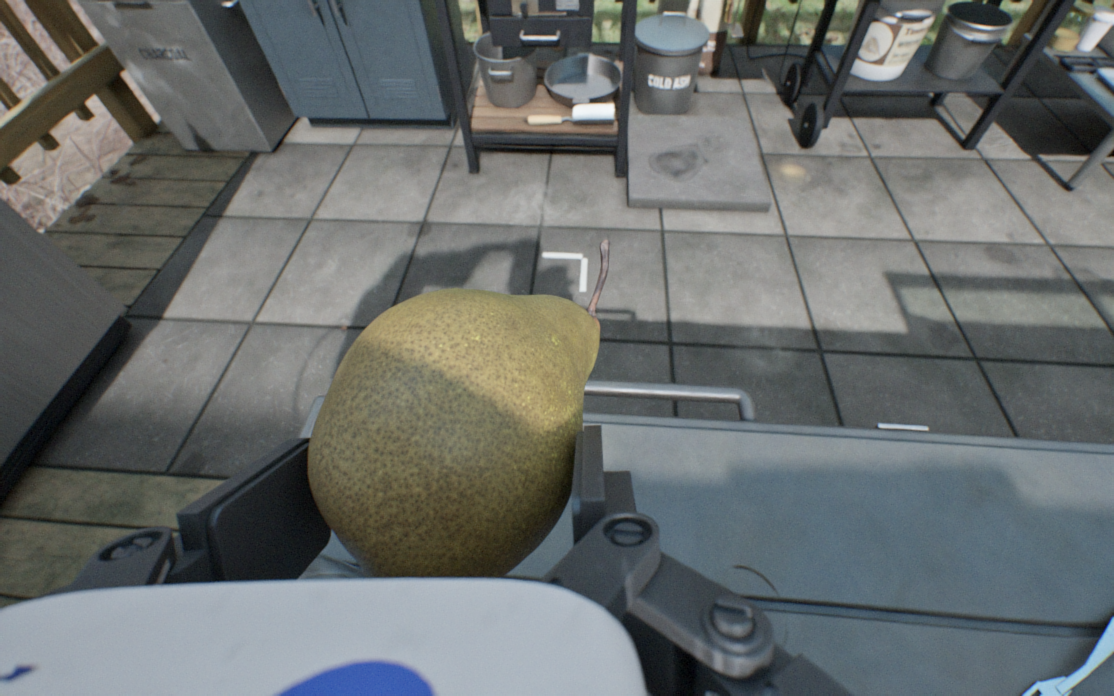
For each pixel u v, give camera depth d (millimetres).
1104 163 1719
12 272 1052
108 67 1789
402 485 102
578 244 1542
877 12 1542
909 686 350
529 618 56
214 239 1610
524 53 1764
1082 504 421
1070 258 1446
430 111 1826
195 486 1110
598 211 1634
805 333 1311
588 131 1641
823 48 1828
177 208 1712
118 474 1133
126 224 1668
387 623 56
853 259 1469
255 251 1569
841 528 416
